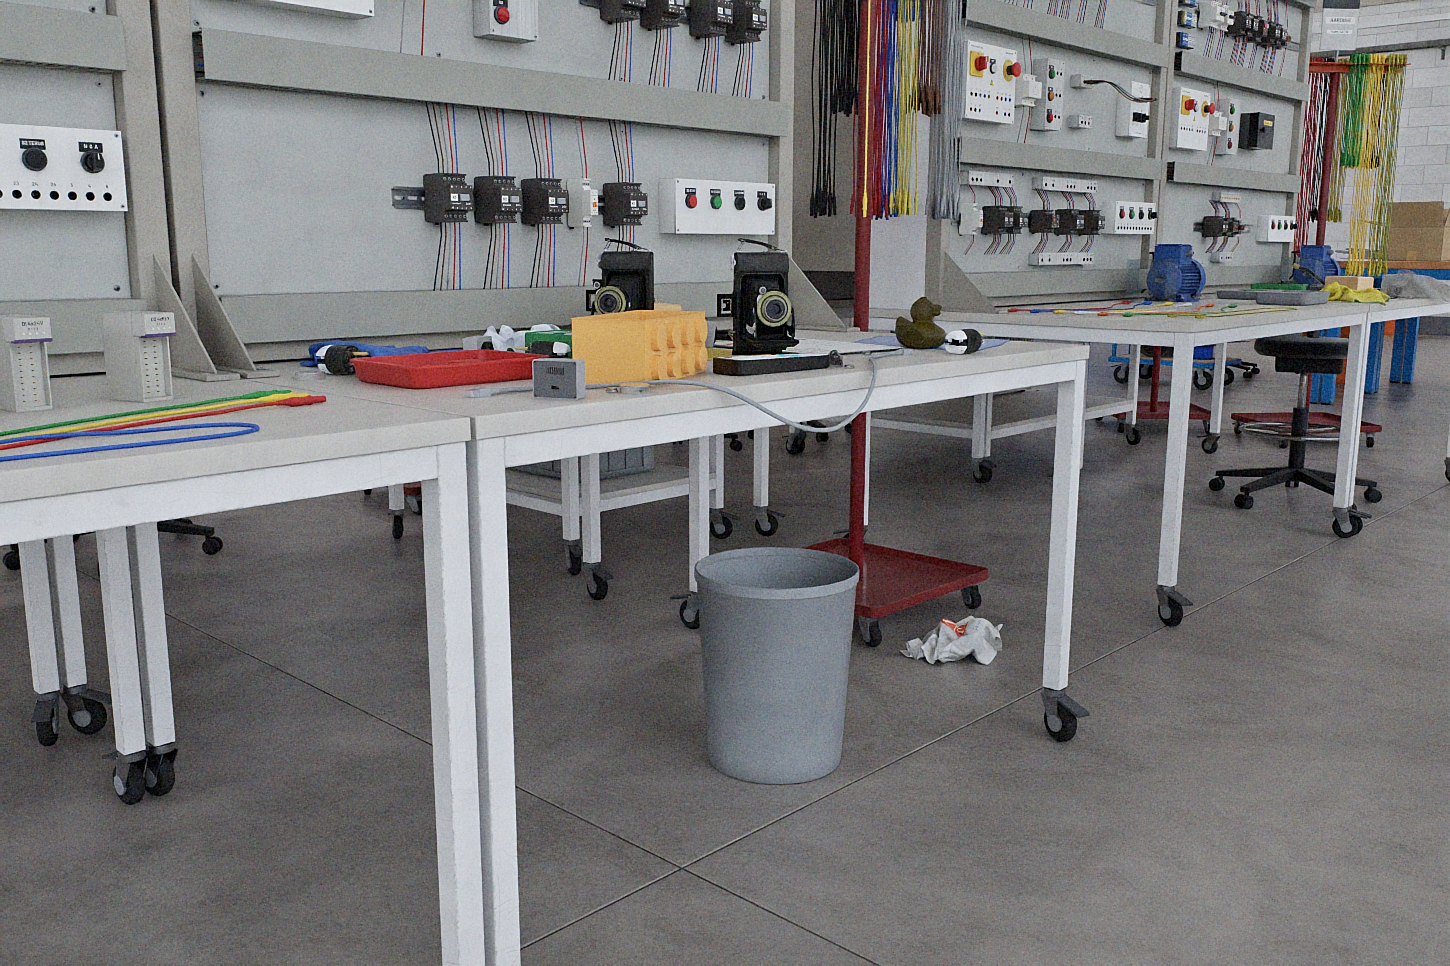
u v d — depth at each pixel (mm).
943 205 3100
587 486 3210
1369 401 7522
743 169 2574
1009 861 1879
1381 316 3969
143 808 2051
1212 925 1702
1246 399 7610
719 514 3926
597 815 2028
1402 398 7675
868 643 2880
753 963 1610
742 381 1613
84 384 1565
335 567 3591
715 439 3879
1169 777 2178
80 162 1607
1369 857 1893
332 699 2545
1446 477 4938
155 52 1693
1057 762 2240
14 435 1143
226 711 2479
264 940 1661
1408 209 6910
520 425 1319
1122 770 2206
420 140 2017
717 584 2094
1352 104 5637
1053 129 3668
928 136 3336
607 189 2294
